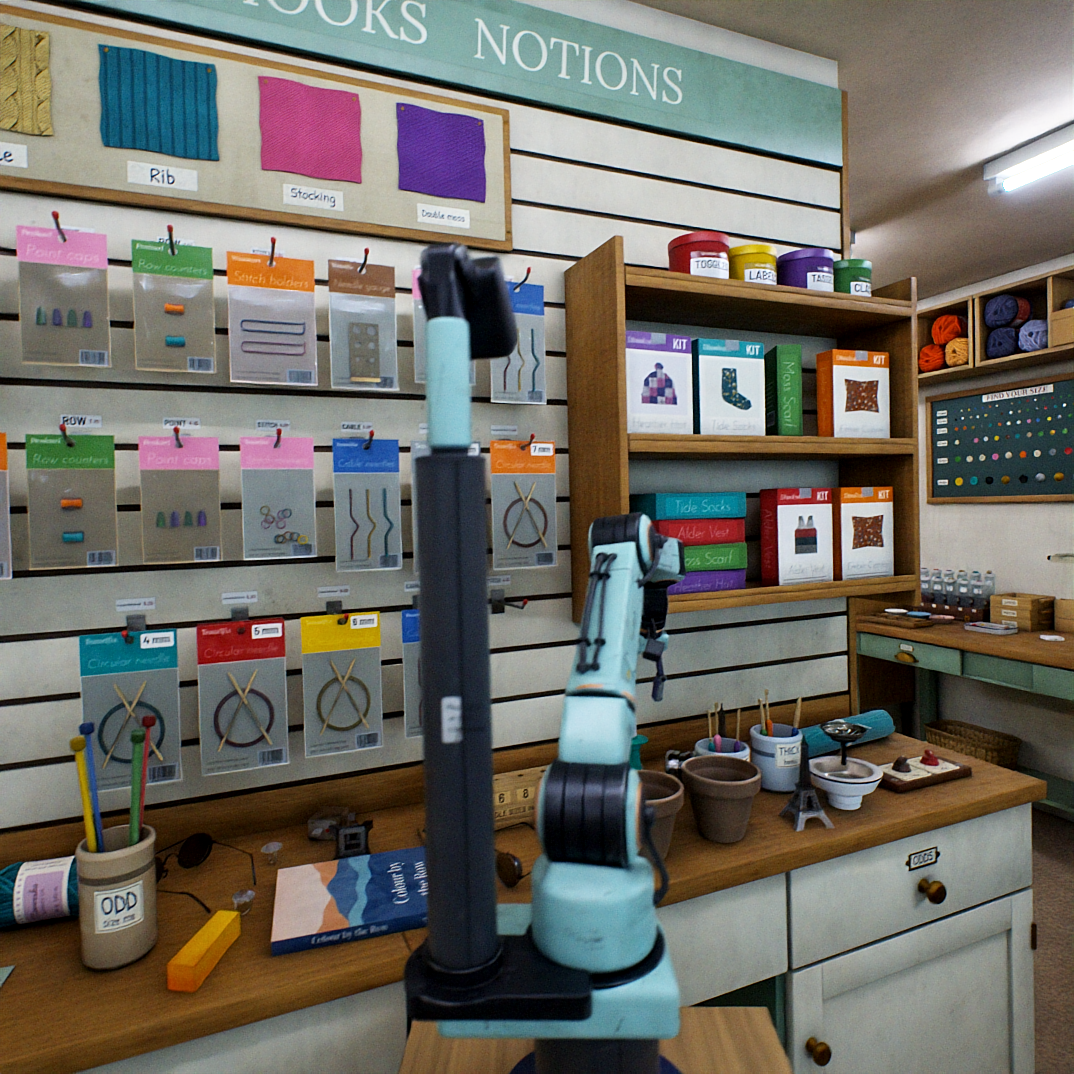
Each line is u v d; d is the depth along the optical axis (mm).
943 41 1534
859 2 1406
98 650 950
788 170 1514
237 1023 728
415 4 1190
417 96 1187
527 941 567
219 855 1036
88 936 774
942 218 2508
